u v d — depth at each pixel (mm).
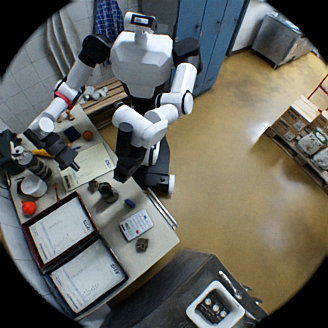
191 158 1898
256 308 552
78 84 756
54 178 888
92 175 912
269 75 2936
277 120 1947
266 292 1296
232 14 1474
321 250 1488
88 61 690
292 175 1913
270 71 3018
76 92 773
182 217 1576
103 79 1798
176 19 1190
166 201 1636
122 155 429
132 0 1313
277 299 1258
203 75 2026
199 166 1857
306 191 1824
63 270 674
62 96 738
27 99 1373
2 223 653
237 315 494
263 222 1613
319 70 3523
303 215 1676
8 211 766
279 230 1583
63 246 718
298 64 3408
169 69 702
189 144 1989
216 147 2003
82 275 676
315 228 1610
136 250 762
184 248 1447
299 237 1557
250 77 2813
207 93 2466
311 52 4109
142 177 1531
